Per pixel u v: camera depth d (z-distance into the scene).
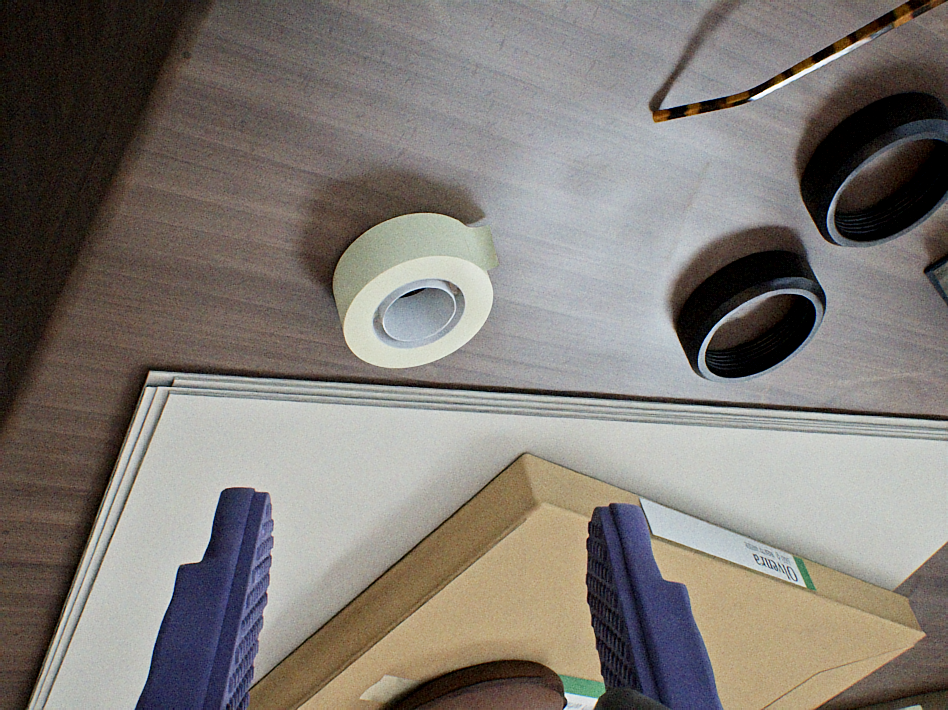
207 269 0.426
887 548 0.751
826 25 0.428
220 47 0.363
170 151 0.385
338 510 0.545
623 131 0.437
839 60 0.442
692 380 0.567
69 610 0.546
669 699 0.230
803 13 0.420
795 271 0.508
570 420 0.546
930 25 0.443
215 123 0.382
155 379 0.455
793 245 0.514
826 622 0.735
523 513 0.544
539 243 0.467
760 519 0.672
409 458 0.531
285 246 0.429
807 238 0.514
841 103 0.459
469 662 0.632
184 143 0.384
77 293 0.418
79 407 0.459
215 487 0.506
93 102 0.459
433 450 0.532
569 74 0.410
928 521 0.739
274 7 0.358
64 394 0.451
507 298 0.485
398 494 0.550
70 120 0.480
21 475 0.478
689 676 0.237
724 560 0.642
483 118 0.413
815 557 0.730
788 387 0.596
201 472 0.496
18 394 0.449
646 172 0.456
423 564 0.578
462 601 0.581
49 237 0.483
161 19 0.373
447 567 0.568
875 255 0.537
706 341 0.515
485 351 0.506
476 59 0.394
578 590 0.609
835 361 0.591
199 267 0.425
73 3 0.513
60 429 0.465
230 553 0.262
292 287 0.445
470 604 0.585
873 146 0.457
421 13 0.375
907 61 0.453
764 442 0.612
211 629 0.239
